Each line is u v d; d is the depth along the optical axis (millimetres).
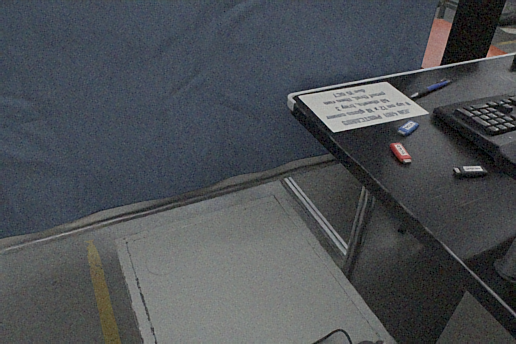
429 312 1537
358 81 902
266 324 643
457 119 744
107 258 1707
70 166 771
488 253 525
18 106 664
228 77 808
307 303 674
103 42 668
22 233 802
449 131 755
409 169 661
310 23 814
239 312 658
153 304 665
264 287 697
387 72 968
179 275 712
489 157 694
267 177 1041
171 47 715
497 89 902
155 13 670
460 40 1318
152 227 1854
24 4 588
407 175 649
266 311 661
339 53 878
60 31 633
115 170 820
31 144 709
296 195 1717
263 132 917
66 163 764
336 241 1519
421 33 938
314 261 744
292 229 805
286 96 889
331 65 889
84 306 1523
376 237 1838
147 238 777
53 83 673
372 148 705
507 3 1846
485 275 497
